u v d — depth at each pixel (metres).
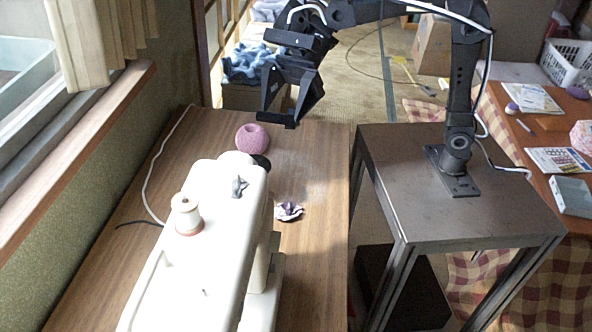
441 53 2.778
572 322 1.433
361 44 3.244
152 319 0.397
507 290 1.024
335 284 0.761
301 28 0.835
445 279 1.621
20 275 0.625
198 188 0.536
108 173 0.858
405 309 1.238
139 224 0.843
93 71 0.677
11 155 0.602
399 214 0.876
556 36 3.139
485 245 0.869
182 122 1.120
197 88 1.401
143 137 1.010
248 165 0.579
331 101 2.578
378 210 1.886
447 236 0.837
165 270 0.439
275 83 0.869
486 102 2.038
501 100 1.955
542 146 1.690
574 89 2.007
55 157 0.646
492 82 2.087
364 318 1.316
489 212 0.896
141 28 0.795
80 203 0.766
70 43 0.632
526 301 1.439
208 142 1.060
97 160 0.808
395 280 0.921
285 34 0.786
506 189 0.955
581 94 1.979
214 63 1.664
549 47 2.837
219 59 1.802
